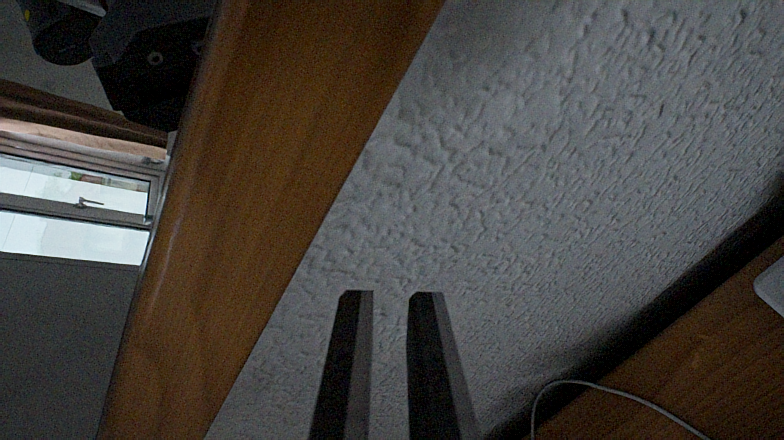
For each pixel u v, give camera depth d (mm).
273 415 250
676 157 211
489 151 162
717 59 172
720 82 183
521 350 318
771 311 271
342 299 104
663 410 310
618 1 136
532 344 317
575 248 238
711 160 226
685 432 298
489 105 147
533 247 222
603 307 317
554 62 144
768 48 178
